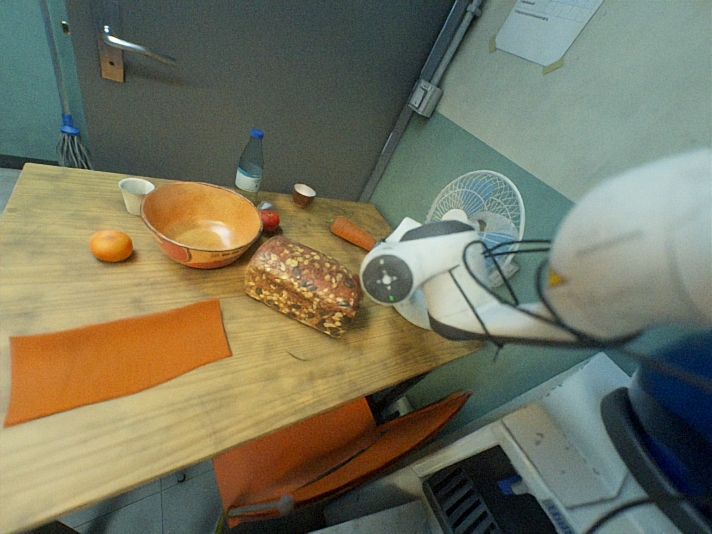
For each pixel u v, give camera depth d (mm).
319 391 503
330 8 724
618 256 173
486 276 384
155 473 344
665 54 516
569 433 371
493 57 773
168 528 801
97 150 715
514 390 760
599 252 183
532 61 695
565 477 368
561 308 230
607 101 584
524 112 714
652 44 529
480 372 838
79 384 372
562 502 372
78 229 541
